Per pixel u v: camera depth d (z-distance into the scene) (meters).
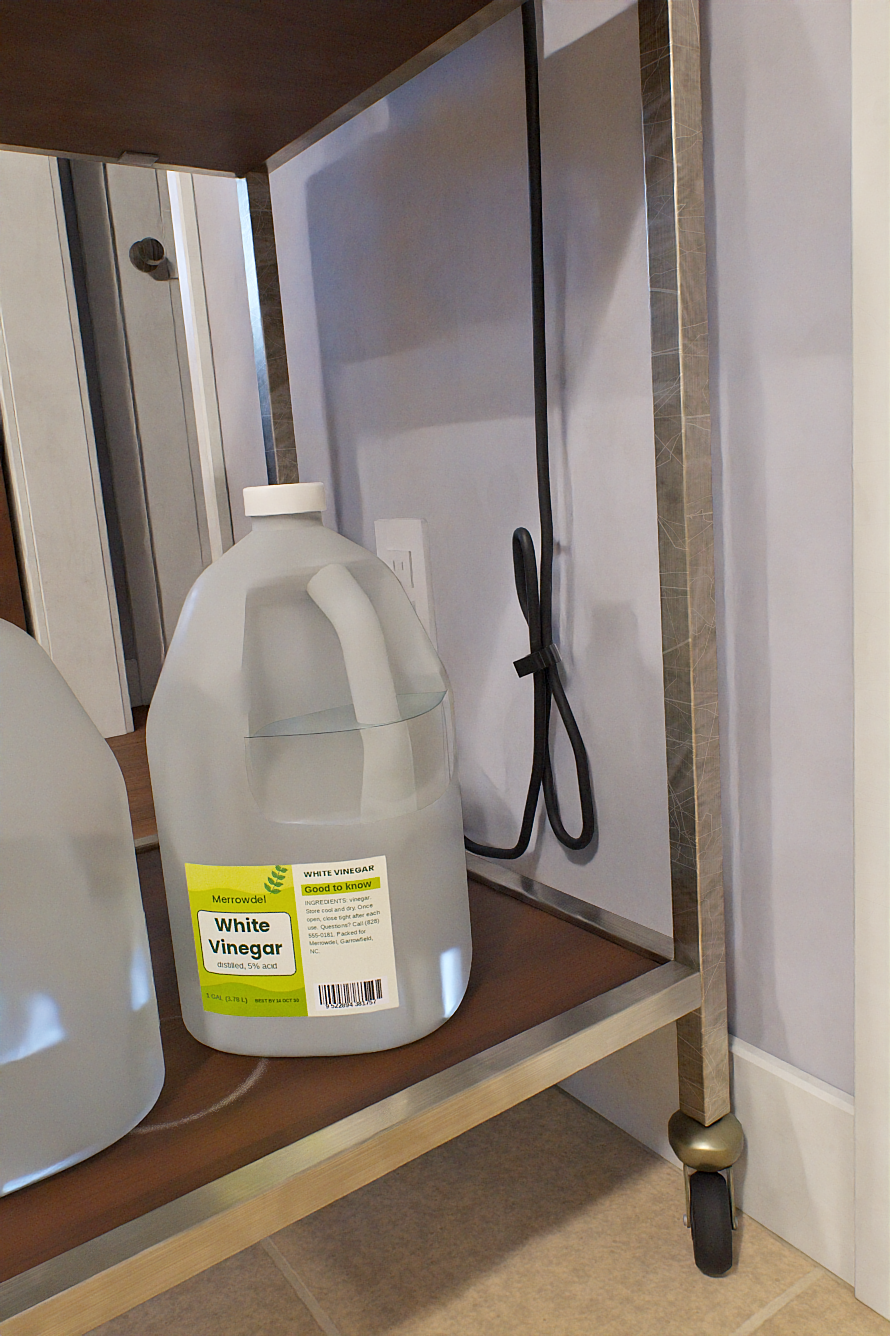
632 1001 0.501
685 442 0.478
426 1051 0.481
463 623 0.743
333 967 0.465
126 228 2.132
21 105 0.619
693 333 0.473
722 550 0.533
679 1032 0.546
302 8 0.523
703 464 0.486
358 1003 0.469
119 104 0.629
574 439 0.613
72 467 1.853
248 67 0.589
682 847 0.522
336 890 0.458
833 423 0.467
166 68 0.582
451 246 0.682
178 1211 0.376
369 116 0.737
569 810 0.676
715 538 0.536
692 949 0.528
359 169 0.759
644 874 0.625
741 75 0.477
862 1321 0.507
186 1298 0.554
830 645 0.488
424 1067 0.468
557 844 0.693
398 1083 0.457
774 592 0.510
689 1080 0.546
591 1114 0.687
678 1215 0.588
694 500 0.485
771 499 0.502
